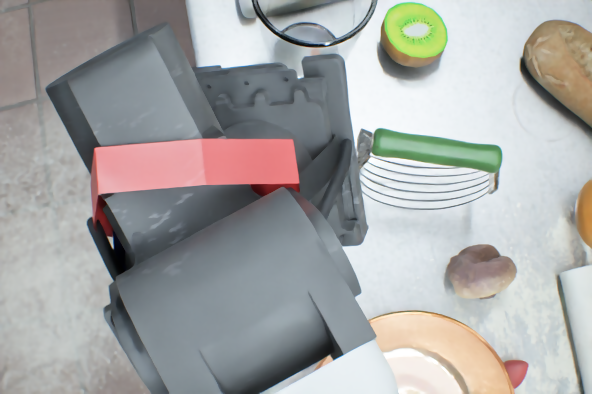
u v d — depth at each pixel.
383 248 0.715
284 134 0.432
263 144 0.335
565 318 0.709
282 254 0.286
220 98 0.439
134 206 0.326
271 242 0.288
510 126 0.737
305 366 0.301
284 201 0.298
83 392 1.562
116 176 0.315
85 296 1.593
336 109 0.451
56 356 1.572
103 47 1.681
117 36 1.685
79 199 1.627
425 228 0.719
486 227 0.721
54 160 1.637
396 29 0.710
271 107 0.434
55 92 0.338
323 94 0.432
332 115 0.453
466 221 0.721
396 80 0.741
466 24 0.753
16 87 1.661
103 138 0.319
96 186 0.318
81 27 1.687
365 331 0.279
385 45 0.715
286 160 0.336
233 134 0.425
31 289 1.592
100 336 1.581
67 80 0.330
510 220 0.723
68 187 1.628
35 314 1.584
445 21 0.753
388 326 0.678
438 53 0.709
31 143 1.642
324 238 0.299
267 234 0.290
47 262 1.602
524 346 0.704
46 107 1.655
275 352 0.286
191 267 0.289
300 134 0.436
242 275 0.284
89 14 1.692
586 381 0.679
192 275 0.287
